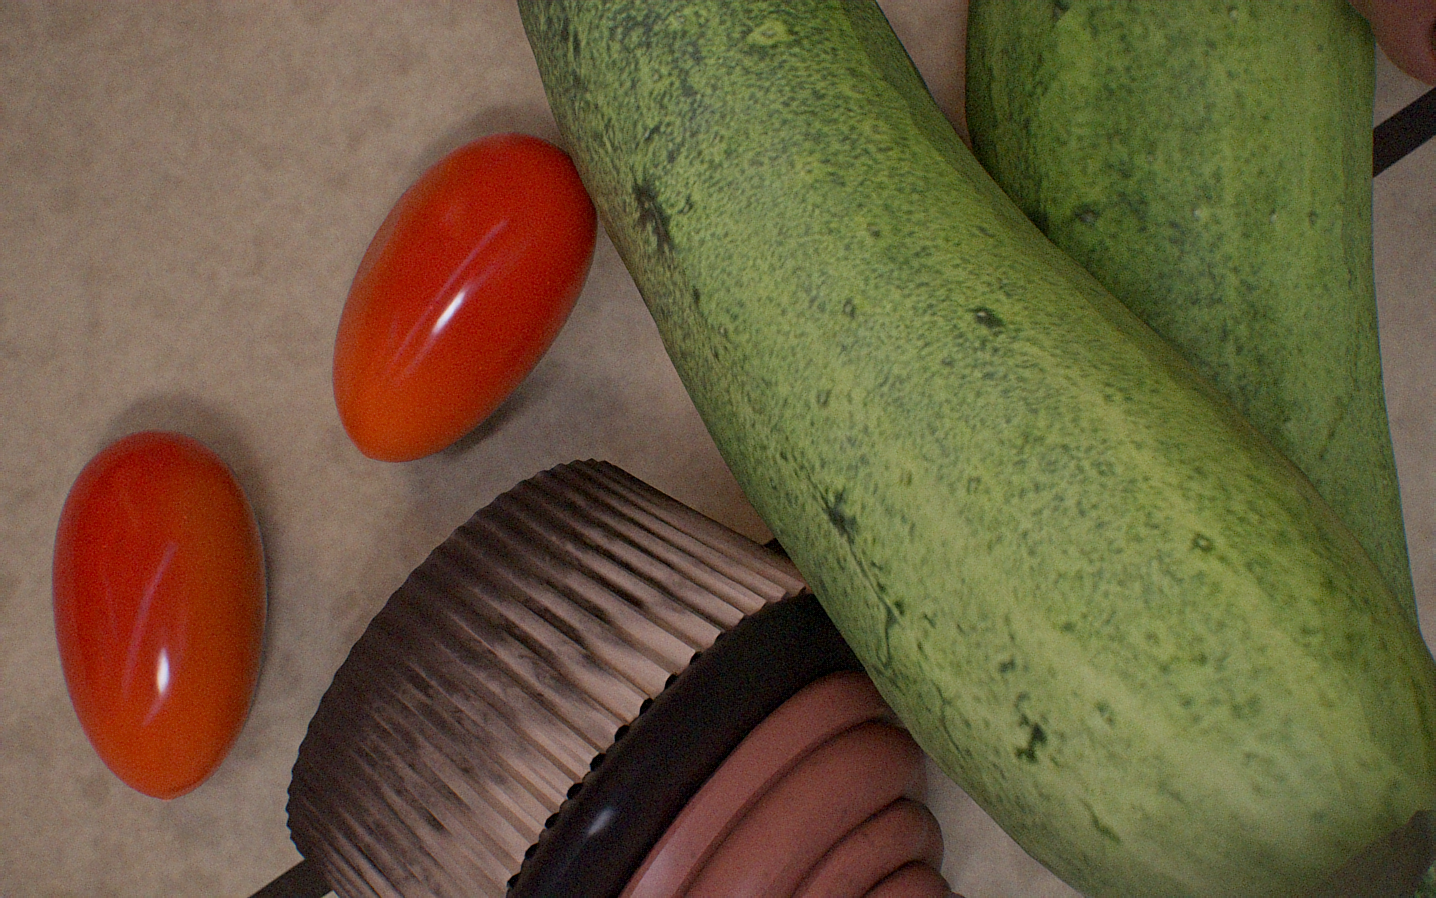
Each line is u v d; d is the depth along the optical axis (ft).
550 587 1.138
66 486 1.337
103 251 1.359
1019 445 1.040
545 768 1.104
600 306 1.346
